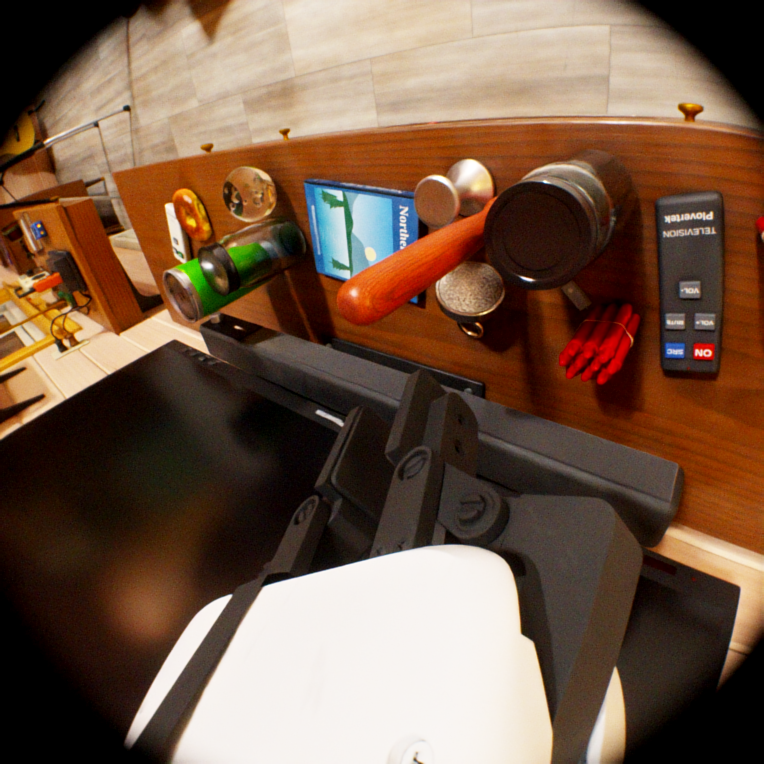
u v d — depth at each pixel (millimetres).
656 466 369
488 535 72
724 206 279
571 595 54
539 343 456
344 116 1123
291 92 1184
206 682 67
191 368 705
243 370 680
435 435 109
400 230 474
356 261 546
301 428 535
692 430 392
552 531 64
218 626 82
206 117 1485
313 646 58
